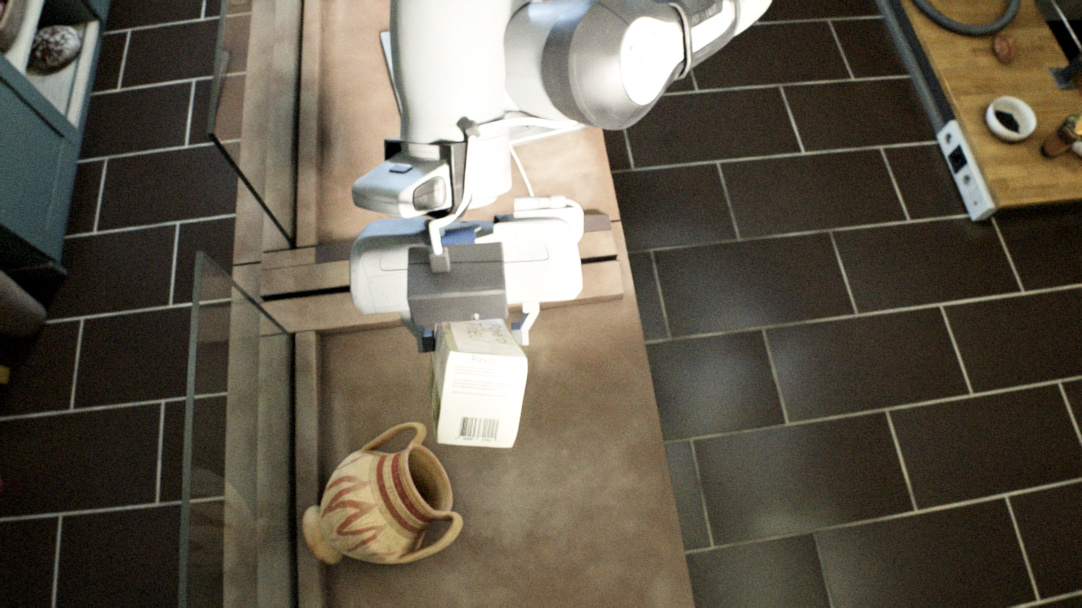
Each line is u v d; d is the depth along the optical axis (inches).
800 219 82.89
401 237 20.66
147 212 81.93
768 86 90.88
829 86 91.09
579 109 18.79
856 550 68.04
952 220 83.33
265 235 40.02
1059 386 75.12
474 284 16.78
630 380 38.19
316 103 43.84
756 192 84.26
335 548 32.54
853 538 68.50
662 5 19.44
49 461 69.96
